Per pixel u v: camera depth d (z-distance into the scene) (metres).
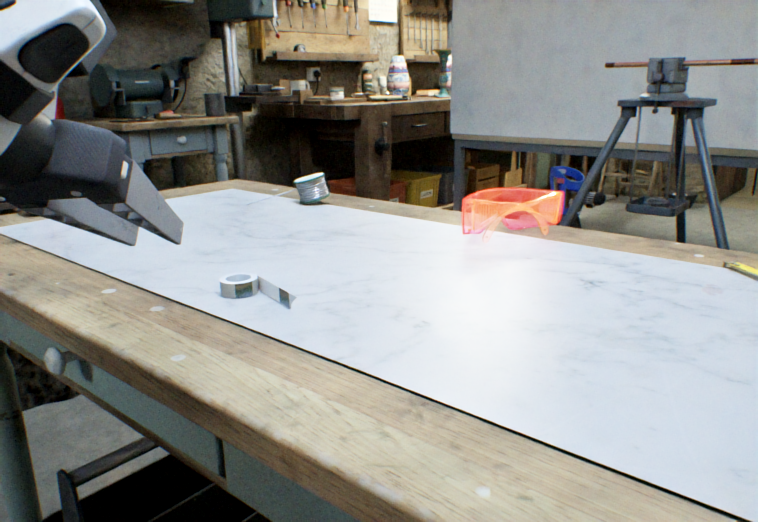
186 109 3.110
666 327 0.511
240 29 3.256
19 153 0.328
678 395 0.403
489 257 0.718
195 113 3.150
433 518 0.301
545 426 0.370
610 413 0.383
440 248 0.760
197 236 0.839
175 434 0.589
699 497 0.306
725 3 2.303
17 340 0.832
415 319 0.537
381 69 4.131
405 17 4.134
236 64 3.085
